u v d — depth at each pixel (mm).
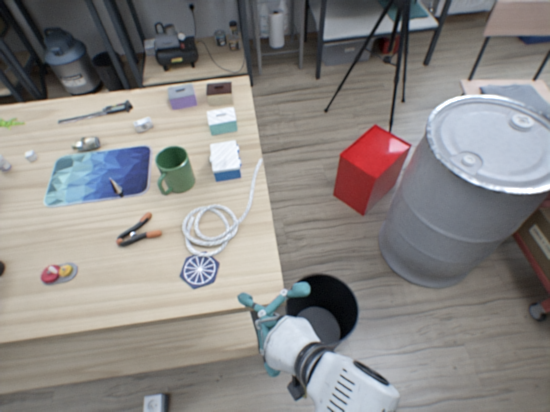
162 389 1457
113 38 2715
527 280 1644
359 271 1712
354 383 388
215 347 1331
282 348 480
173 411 1409
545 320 1537
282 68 2699
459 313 1573
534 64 2570
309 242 1818
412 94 2447
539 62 2581
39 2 2446
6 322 728
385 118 2322
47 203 900
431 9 2777
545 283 1411
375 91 2486
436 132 1207
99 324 715
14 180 955
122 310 730
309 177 2067
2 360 1343
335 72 2636
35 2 2442
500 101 1265
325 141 2229
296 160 2149
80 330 710
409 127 2263
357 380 388
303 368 450
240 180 915
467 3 2740
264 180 911
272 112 2413
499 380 1413
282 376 1462
